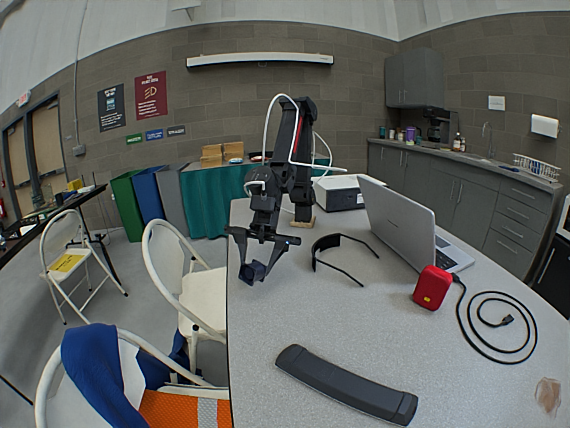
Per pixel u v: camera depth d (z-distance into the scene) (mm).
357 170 3006
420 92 1996
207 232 2111
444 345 279
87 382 181
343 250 609
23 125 1495
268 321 384
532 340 192
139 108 2059
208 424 341
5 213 1615
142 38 1713
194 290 865
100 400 180
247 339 343
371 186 553
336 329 358
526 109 990
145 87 1984
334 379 245
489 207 1233
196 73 2090
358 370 273
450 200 1646
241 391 247
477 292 374
